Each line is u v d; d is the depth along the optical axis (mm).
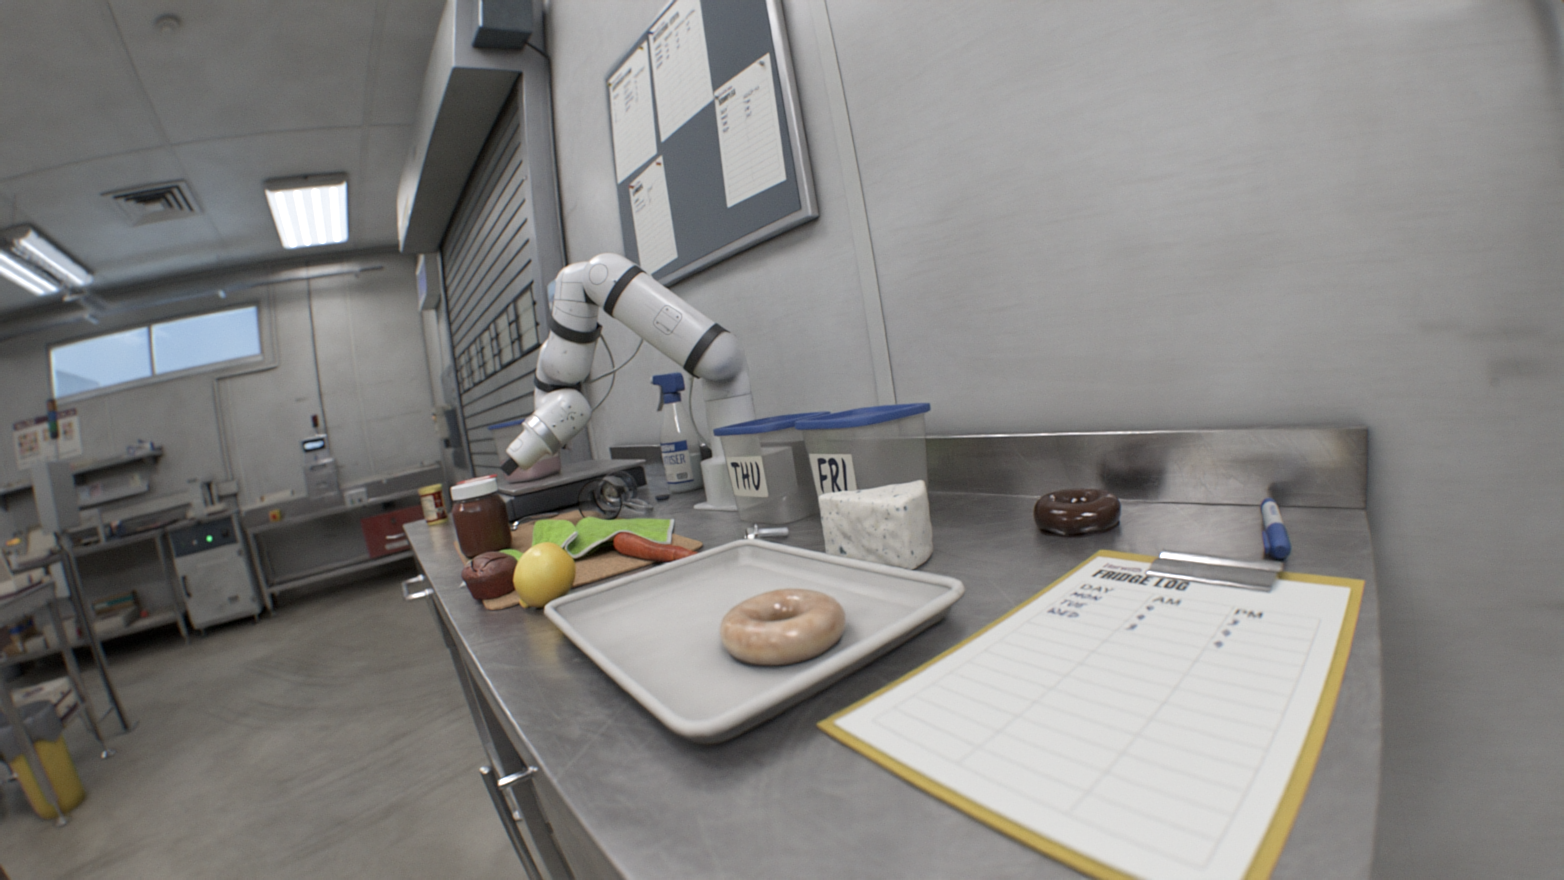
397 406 4707
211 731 1760
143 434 3128
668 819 239
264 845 1132
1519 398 282
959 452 779
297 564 4065
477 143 2061
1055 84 576
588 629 485
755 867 204
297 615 3522
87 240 2064
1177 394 561
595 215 1531
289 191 2760
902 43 712
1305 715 199
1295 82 382
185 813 1178
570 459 1803
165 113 1577
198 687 2206
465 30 1484
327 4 1533
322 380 4239
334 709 2061
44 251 1752
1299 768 172
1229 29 412
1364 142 350
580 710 350
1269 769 178
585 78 1461
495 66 1568
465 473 4092
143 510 3097
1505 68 215
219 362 3614
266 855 1091
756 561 614
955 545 577
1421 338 353
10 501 2187
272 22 1465
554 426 929
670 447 1147
